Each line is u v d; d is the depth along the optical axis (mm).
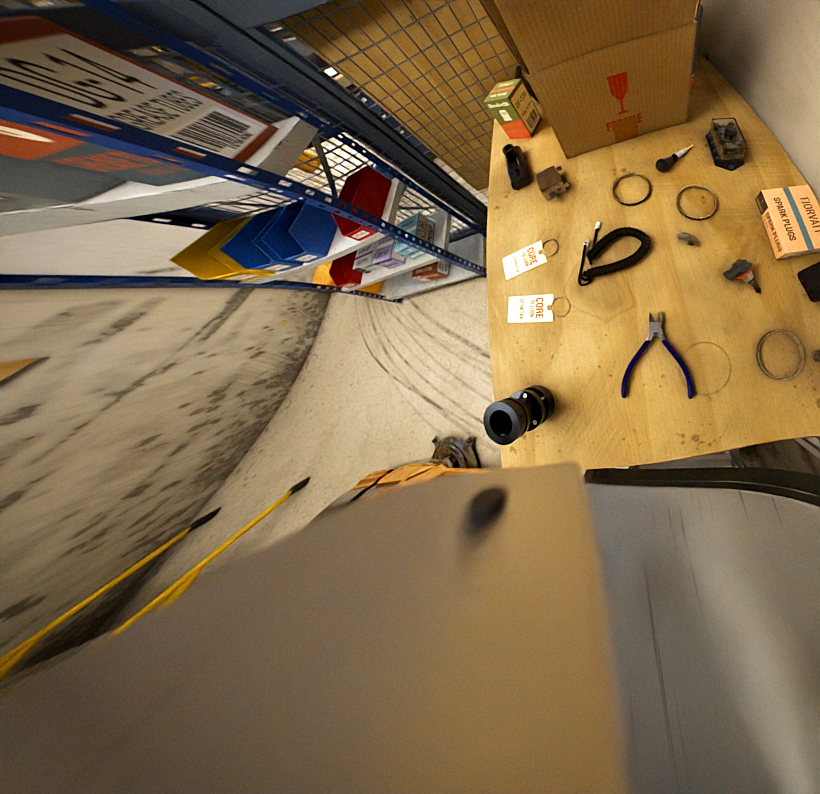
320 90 556
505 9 208
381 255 1050
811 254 292
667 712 220
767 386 253
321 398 1504
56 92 427
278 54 509
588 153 462
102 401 1291
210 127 495
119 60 471
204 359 1426
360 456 1255
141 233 1413
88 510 1274
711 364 283
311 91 557
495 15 232
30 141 446
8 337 1236
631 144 444
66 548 1259
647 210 385
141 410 1329
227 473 1445
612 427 284
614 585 244
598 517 268
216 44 548
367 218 687
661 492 262
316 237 812
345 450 1296
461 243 1470
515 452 297
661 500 259
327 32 500
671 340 307
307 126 575
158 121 463
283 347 1622
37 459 1233
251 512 1313
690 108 444
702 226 352
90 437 1276
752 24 361
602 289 357
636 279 349
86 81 444
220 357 1456
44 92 422
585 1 217
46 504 1239
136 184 538
